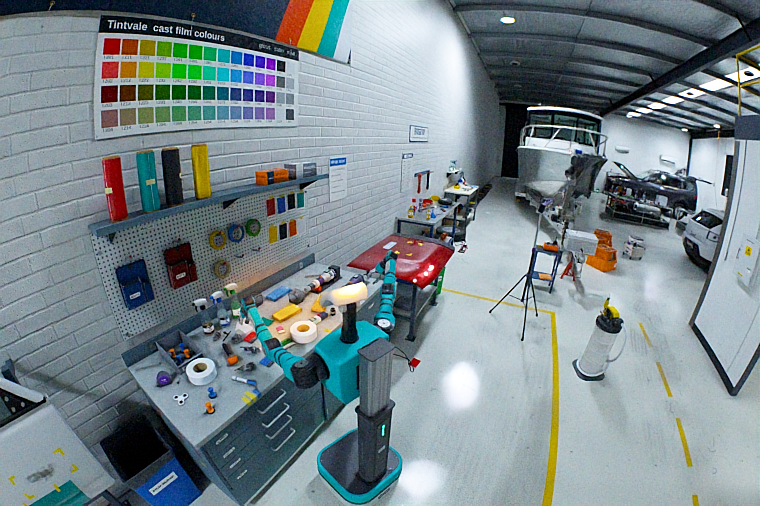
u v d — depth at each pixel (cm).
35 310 75.6
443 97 556.9
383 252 313.7
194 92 139.6
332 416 208.3
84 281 100.9
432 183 571.8
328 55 233.5
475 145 967.2
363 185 334.1
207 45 137.1
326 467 142.7
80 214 96.5
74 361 93.2
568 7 428.6
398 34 343.3
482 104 1012.5
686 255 528.0
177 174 128.9
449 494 143.5
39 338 76.2
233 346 155.0
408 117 415.8
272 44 179.5
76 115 84.8
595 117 619.3
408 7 354.4
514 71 991.2
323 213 276.2
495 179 1606.6
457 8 540.2
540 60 801.5
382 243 339.2
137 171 121.2
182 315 157.6
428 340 304.9
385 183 384.1
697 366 197.6
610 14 390.8
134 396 125.2
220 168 169.1
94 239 103.7
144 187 114.8
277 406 139.9
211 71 145.3
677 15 270.2
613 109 1066.4
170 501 103.1
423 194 532.0
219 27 140.1
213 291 176.5
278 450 146.2
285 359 118.1
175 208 124.7
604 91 927.1
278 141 209.1
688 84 527.9
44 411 56.7
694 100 622.7
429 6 422.2
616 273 450.6
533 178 704.0
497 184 1420.8
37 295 77.1
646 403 179.7
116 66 95.1
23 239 70.1
